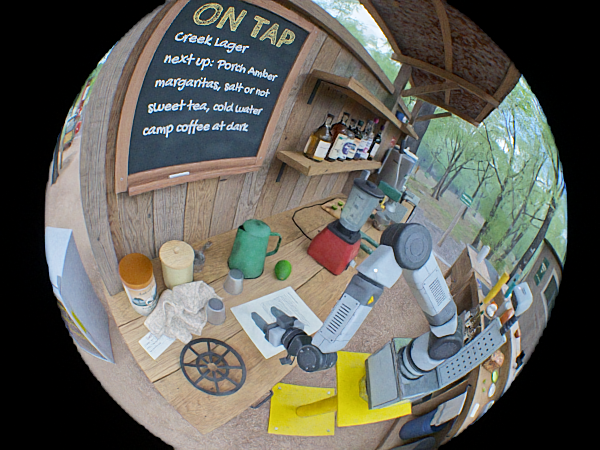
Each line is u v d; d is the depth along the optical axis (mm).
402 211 2230
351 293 436
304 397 1166
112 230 462
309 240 1204
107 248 393
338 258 1001
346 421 483
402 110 2031
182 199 683
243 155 793
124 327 404
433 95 2114
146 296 461
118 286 474
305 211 1452
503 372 533
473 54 585
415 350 522
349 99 1133
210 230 908
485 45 336
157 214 616
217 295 707
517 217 3728
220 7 269
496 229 4127
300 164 860
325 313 830
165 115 432
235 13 325
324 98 960
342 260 994
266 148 858
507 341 825
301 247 1128
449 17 334
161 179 533
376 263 423
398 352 566
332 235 1007
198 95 477
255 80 594
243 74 541
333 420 1018
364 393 584
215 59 426
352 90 724
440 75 1179
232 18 336
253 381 494
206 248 799
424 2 328
